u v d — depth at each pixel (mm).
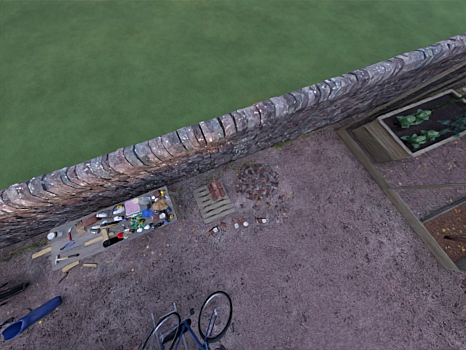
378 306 1917
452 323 1861
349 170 2501
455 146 2624
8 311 1925
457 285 1986
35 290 1995
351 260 2085
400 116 2377
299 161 2553
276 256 2106
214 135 1331
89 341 1826
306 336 1829
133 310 1921
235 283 2007
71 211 1774
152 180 1883
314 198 2358
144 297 1961
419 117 2221
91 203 1809
